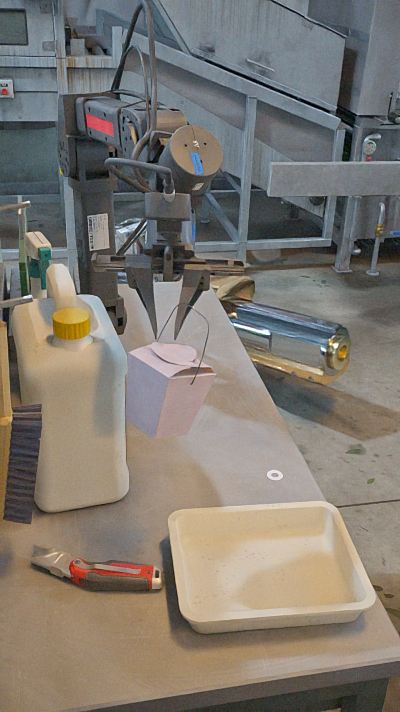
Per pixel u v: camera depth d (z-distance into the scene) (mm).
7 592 841
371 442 2569
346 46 3590
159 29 3933
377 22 3310
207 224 4513
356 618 817
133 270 810
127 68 3280
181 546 902
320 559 897
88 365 864
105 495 961
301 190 2835
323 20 3856
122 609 824
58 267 940
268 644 790
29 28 3062
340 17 3645
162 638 792
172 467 1050
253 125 3438
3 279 1459
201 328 1433
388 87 3462
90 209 1117
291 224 4567
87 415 897
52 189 4916
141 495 994
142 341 1378
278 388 2862
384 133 3646
